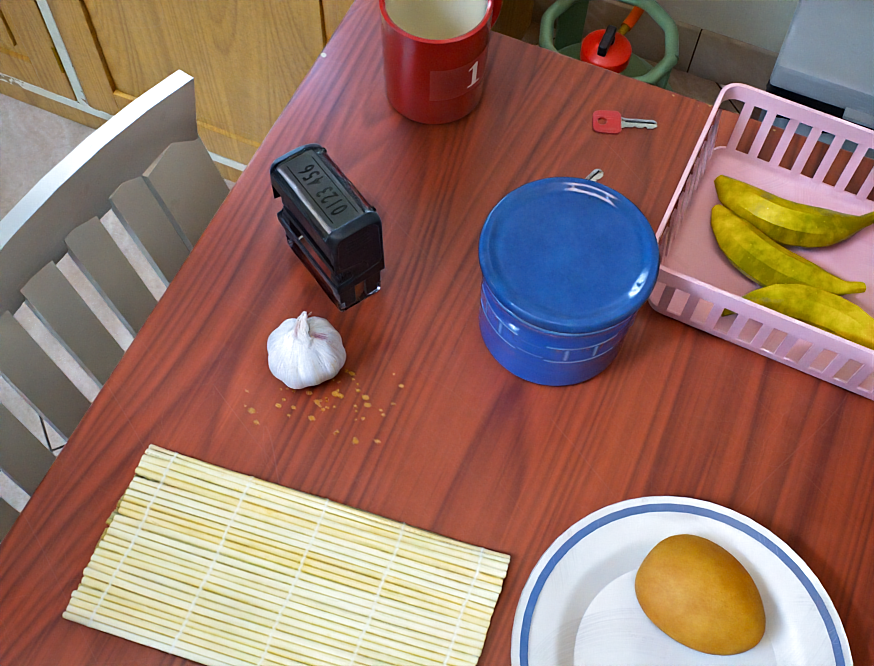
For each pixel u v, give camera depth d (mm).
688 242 778
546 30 1363
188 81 776
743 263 746
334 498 680
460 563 649
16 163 1717
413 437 702
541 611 632
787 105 759
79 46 1504
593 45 1375
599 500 684
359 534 658
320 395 715
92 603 634
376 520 667
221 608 637
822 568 667
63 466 686
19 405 1516
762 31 1720
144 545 655
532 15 1881
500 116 833
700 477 694
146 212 804
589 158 816
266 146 813
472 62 774
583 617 645
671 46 1356
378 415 709
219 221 779
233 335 735
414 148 816
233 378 719
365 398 714
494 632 643
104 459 689
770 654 638
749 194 763
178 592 641
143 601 637
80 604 631
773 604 643
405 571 649
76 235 747
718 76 1822
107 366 824
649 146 823
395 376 723
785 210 756
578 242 667
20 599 645
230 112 1490
